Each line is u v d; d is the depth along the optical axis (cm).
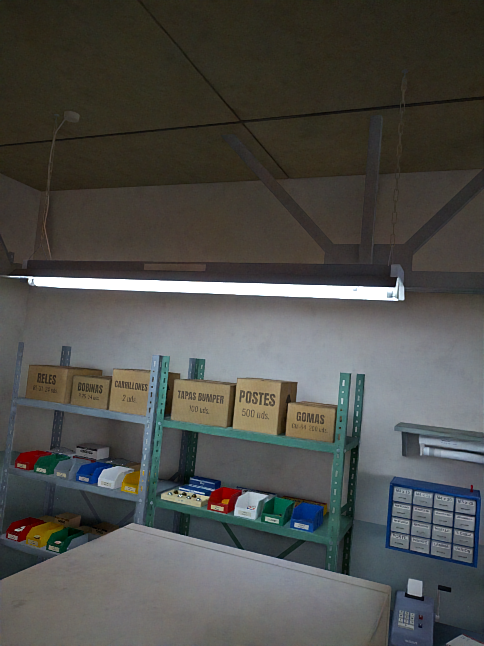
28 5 157.8
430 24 150.0
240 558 48.9
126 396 269.9
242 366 284.6
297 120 216.1
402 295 177.8
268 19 154.4
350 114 206.9
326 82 185.6
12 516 334.1
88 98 213.5
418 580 231.0
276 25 156.8
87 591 39.5
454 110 196.5
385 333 257.7
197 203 305.8
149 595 39.8
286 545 265.6
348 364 263.0
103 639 33.2
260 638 35.1
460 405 241.6
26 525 300.8
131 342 313.3
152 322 309.2
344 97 194.6
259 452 276.0
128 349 313.7
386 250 202.7
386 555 247.1
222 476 282.6
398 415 251.5
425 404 247.4
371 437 255.2
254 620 37.4
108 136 250.1
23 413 339.3
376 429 254.7
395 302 257.4
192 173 290.3
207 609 38.4
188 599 39.7
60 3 155.5
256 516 237.2
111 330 319.7
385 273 163.9
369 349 259.8
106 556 46.5
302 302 275.4
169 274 189.0
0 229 324.3
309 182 280.7
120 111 222.5
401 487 246.0
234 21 156.7
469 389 240.8
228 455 282.5
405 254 199.8
